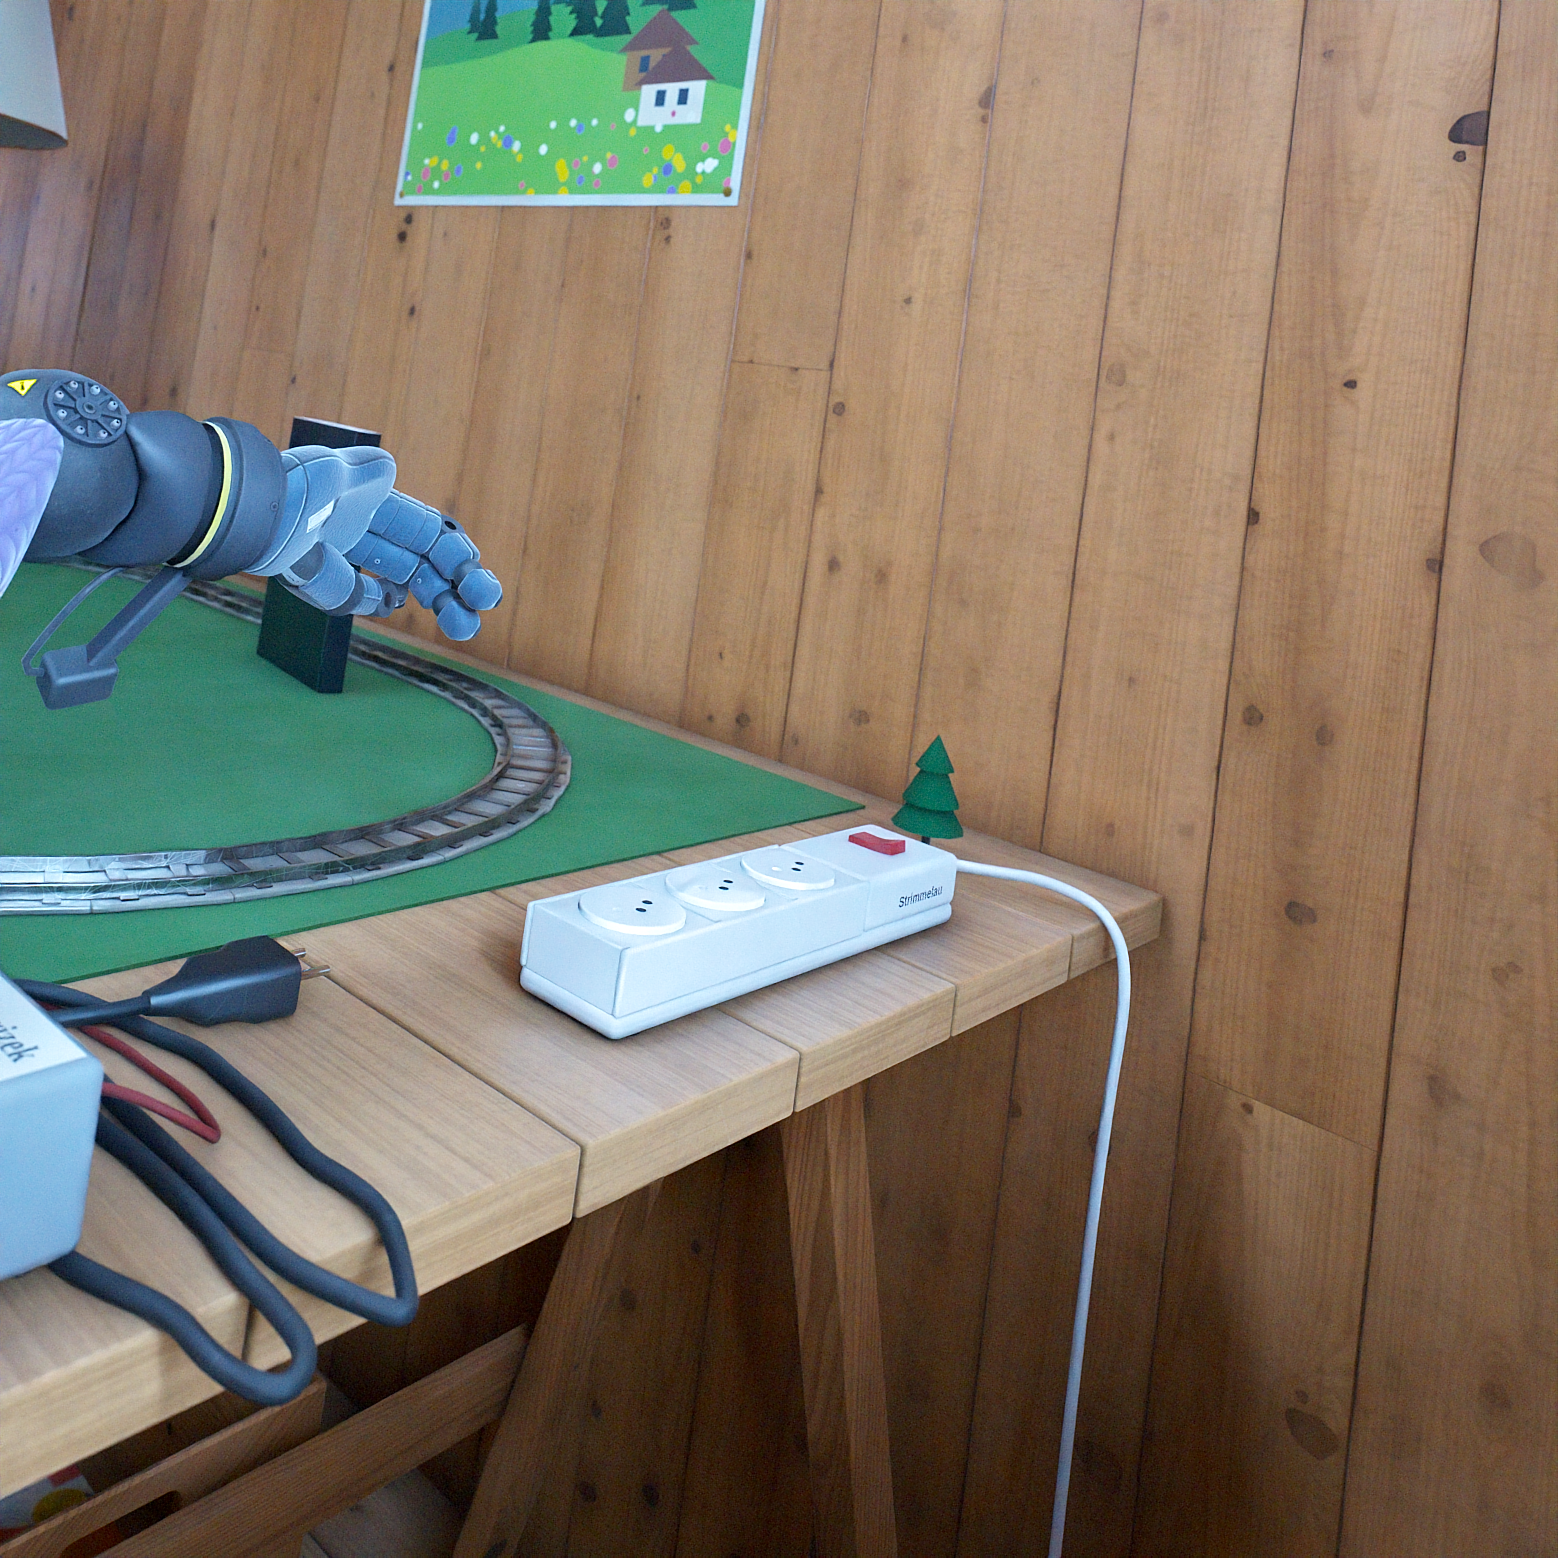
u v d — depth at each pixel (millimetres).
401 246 1514
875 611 1050
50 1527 879
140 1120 451
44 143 1752
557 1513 1133
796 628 1097
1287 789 841
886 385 1072
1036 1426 888
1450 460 807
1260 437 880
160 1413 367
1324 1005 811
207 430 555
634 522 1228
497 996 594
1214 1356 825
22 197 2197
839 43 1150
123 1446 1186
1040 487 976
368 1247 416
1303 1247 801
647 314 1253
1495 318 802
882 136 1107
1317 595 845
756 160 1193
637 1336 1104
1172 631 900
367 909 665
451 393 1421
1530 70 808
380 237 1542
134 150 1965
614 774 972
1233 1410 814
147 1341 363
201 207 1816
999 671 977
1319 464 854
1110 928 801
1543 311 786
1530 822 757
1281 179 894
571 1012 576
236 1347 383
